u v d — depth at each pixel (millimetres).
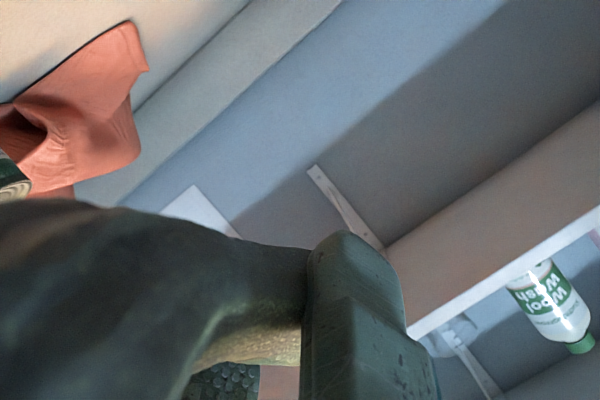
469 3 691
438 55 715
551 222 522
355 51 728
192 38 653
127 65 534
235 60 721
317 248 120
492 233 595
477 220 654
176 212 834
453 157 754
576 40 688
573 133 669
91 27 414
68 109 493
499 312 817
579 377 773
